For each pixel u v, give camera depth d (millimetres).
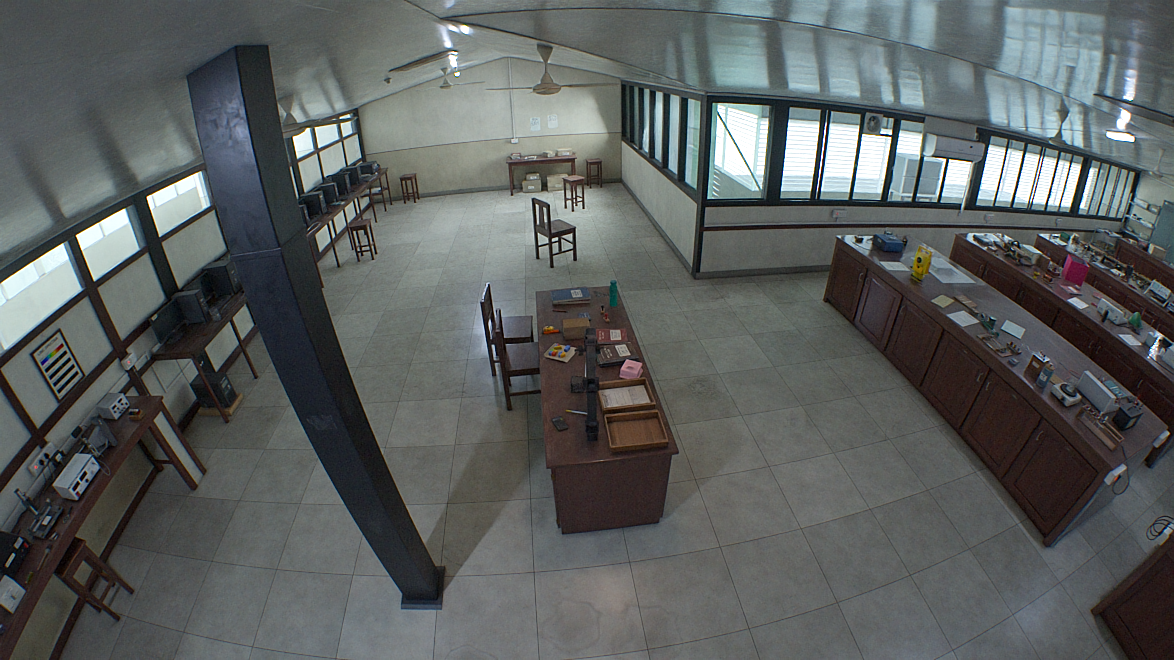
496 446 3594
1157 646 973
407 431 3739
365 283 6309
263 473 3233
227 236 1218
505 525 2939
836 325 4944
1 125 418
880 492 2914
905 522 2647
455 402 4067
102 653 1585
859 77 3248
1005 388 2709
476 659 2112
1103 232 5968
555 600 2452
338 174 7443
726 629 2214
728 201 5529
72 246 2323
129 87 750
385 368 4527
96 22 394
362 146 9300
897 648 1894
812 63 2940
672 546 2751
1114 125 2600
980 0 735
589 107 9561
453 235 7819
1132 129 2476
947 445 3196
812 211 5705
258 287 1319
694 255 5968
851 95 4294
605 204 9014
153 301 3349
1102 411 2067
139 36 542
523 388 4224
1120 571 1698
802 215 5722
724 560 2623
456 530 2895
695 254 5924
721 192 7810
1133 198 6111
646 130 8507
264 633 2072
